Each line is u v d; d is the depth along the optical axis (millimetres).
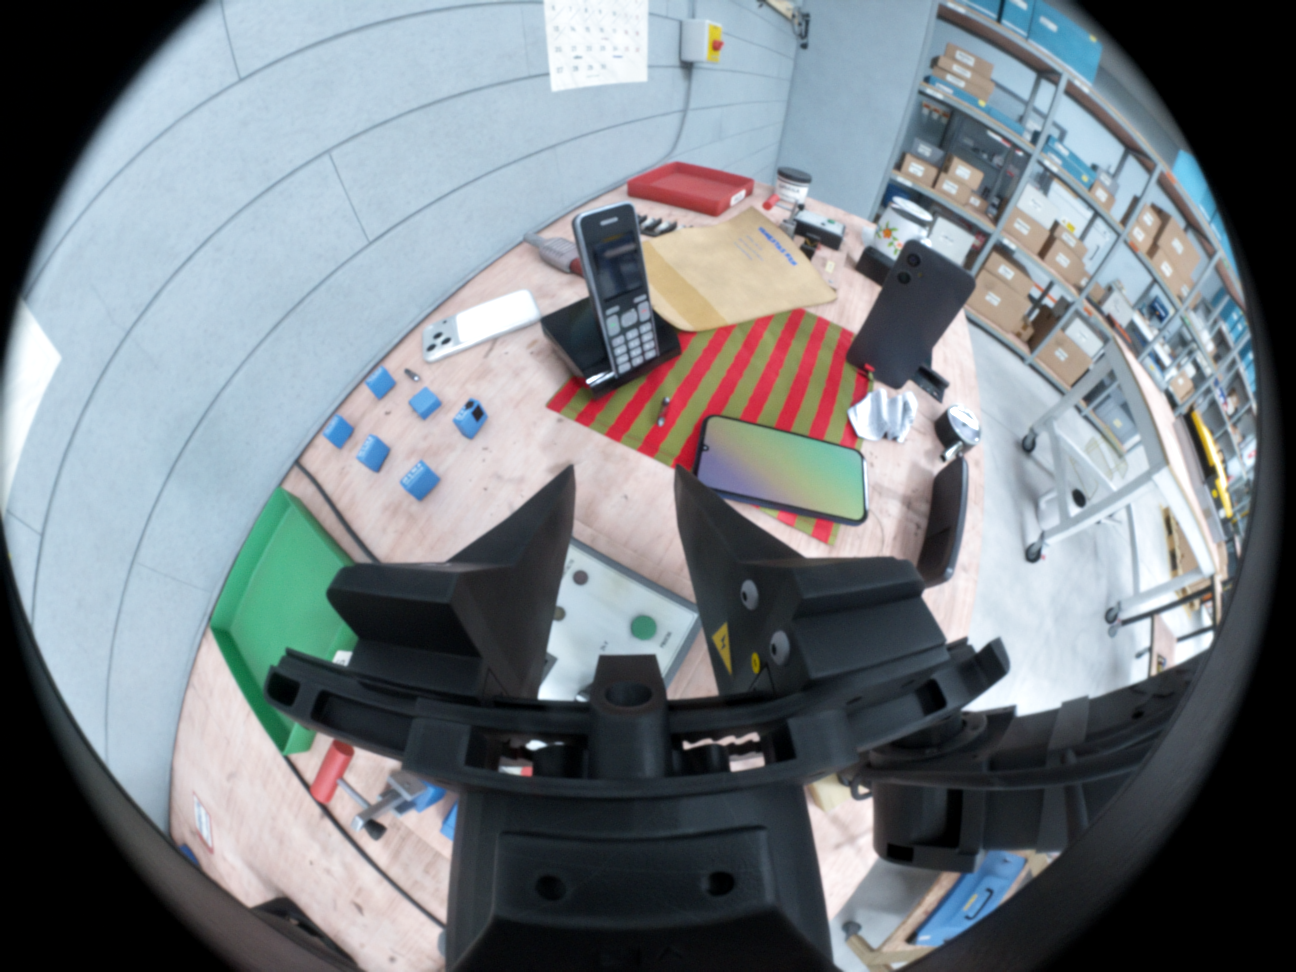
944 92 674
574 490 124
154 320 98
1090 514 653
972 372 378
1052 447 971
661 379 351
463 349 377
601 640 190
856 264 462
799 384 350
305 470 303
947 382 349
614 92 429
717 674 90
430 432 328
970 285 208
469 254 431
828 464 296
